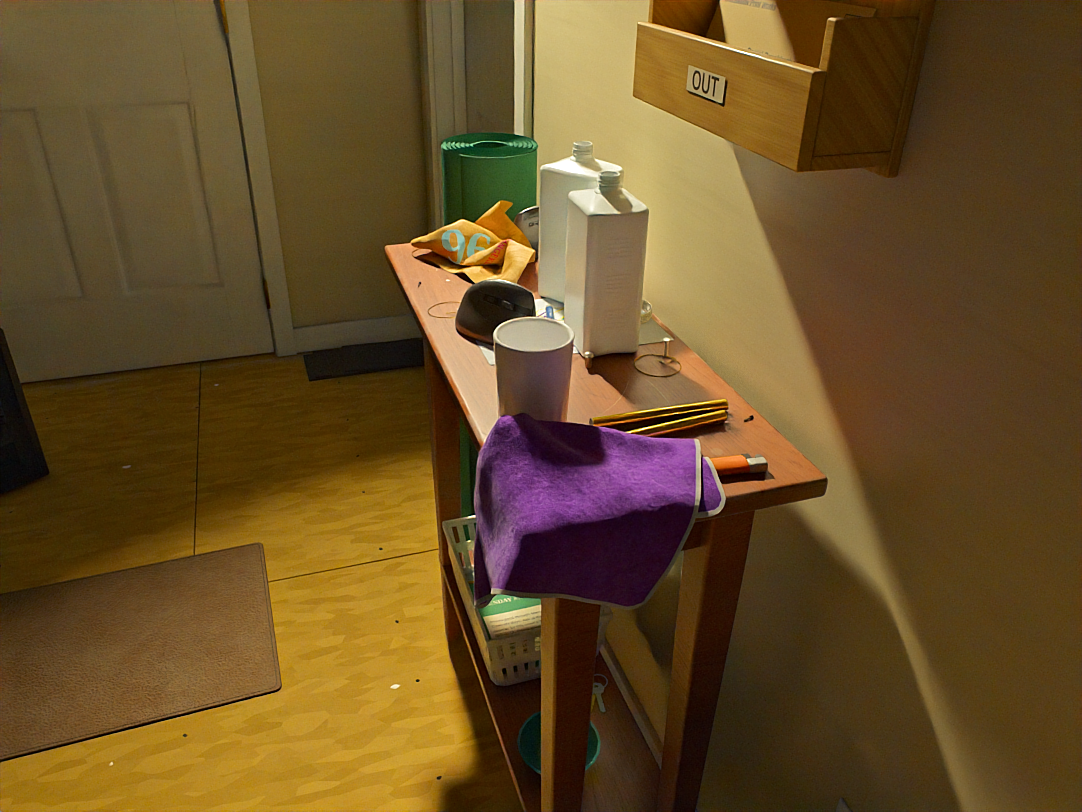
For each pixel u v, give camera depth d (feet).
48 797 4.537
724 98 2.443
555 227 3.642
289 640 5.543
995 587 2.147
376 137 8.305
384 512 6.733
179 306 8.489
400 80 8.122
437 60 7.517
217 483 7.031
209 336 8.731
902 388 2.370
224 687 5.176
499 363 2.728
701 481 2.586
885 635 2.598
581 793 3.320
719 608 3.027
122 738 4.868
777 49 2.538
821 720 3.011
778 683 3.265
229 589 5.919
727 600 3.019
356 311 9.103
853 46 2.045
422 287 3.938
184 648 5.442
